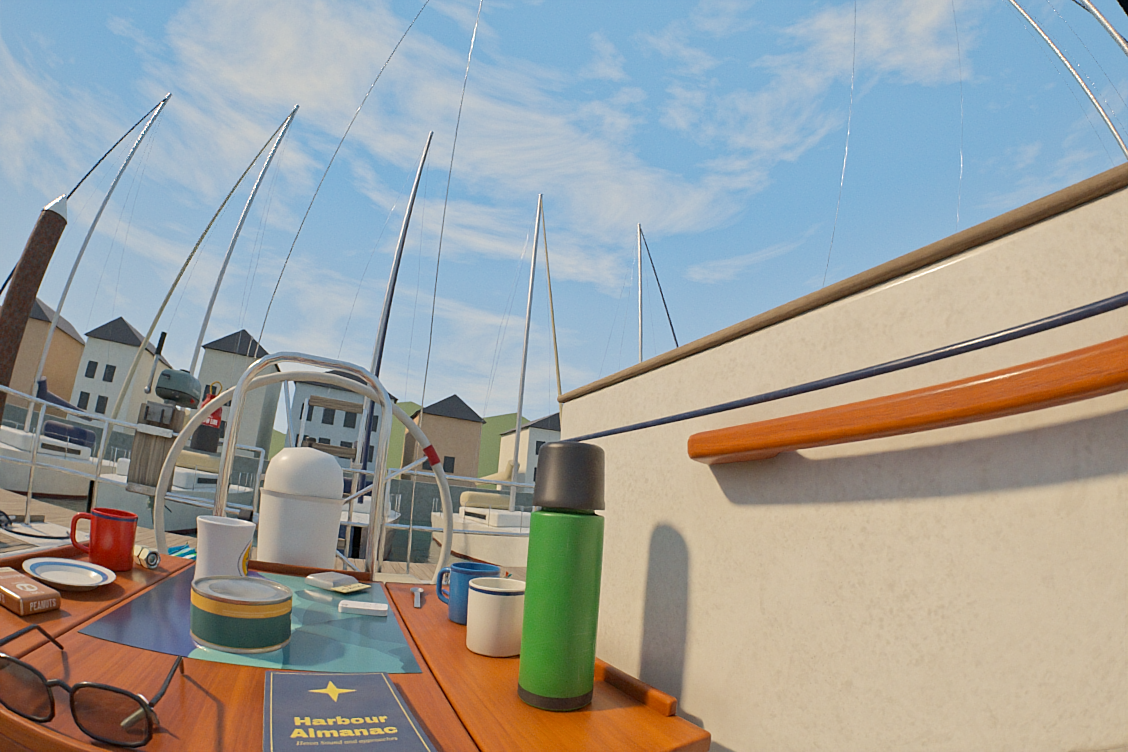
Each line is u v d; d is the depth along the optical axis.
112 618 0.301
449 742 0.271
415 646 0.484
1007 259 0.193
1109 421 0.126
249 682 0.291
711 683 0.349
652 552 0.467
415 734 0.258
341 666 0.378
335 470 0.912
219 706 0.236
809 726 0.252
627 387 0.574
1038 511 0.160
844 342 0.308
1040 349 0.172
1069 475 0.146
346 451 2.169
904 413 0.215
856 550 0.267
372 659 0.415
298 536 0.807
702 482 0.424
